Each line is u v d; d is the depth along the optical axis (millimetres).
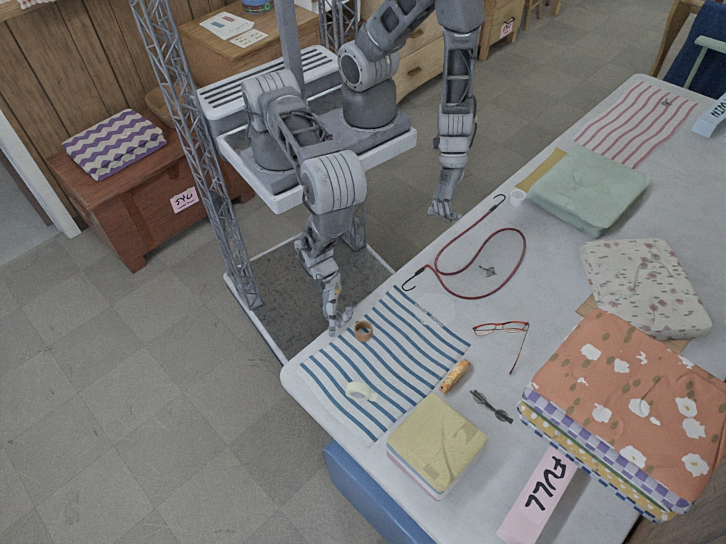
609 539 959
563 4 3969
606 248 1348
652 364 598
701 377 583
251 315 2012
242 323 2209
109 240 2230
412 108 3171
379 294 1352
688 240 1416
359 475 1432
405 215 2577
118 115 2324
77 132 2335
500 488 1027
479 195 2643
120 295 2342
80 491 1789
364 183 884
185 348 2143
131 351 2147
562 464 996
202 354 2120
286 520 1696
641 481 539
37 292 2379
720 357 1185
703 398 568
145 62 2383
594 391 580
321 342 1267
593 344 619
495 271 1378
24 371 2111
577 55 3475
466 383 1177
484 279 1366
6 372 2112
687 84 2378
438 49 3078
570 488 1020
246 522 1698
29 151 2231
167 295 2328
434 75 3212
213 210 1733
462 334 1261
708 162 1618
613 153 1667
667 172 1598
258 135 1177
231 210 1638
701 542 632
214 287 2344
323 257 1199
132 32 2267
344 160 878
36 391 2049
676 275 1280
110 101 2366
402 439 1013
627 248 1345
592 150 1682
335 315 1246
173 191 2323
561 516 989
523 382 1172
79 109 2286
